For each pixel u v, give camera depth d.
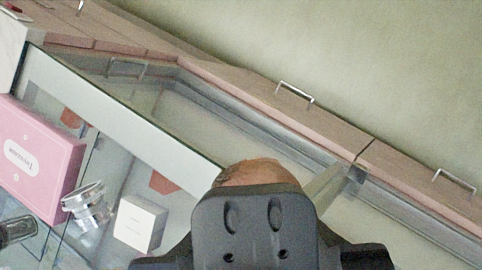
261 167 0.287
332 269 0.242
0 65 0.552
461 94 1.146
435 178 0.927
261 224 0.148
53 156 0.488
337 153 0.792
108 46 0.702
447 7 1.140
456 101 1.153
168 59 0.888
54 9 0.748
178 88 0.863
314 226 0.148
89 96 0.503
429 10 1.160
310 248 0.148
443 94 1.166
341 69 1.275
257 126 0.817
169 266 0.221
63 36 0.602
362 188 0.756
